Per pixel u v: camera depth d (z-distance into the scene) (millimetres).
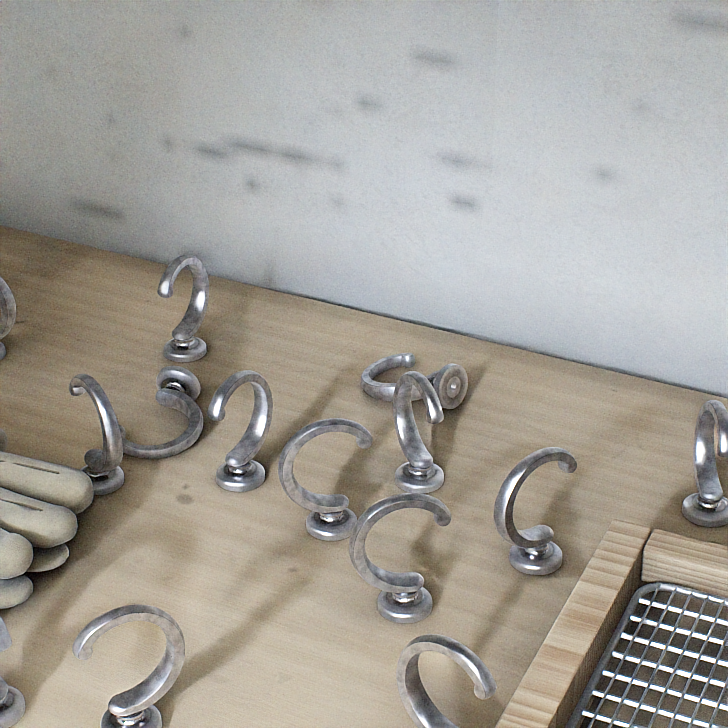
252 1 935
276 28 935
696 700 630
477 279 946
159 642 703
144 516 788
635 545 697
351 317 973
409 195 943
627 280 899
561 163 886
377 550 762
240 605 726
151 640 704
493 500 799
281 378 908
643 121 852
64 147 1054
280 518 786
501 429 858
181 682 679
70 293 1003
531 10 854
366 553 760
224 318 973
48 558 736
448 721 633
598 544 766
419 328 960
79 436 854
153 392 894
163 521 784
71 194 1070
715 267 869
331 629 710
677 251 876
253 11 938
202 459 833
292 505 796
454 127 908
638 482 813
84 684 679
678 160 852
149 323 967
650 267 888
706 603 726
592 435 853
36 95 1046
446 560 755
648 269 889
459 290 956
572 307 923
